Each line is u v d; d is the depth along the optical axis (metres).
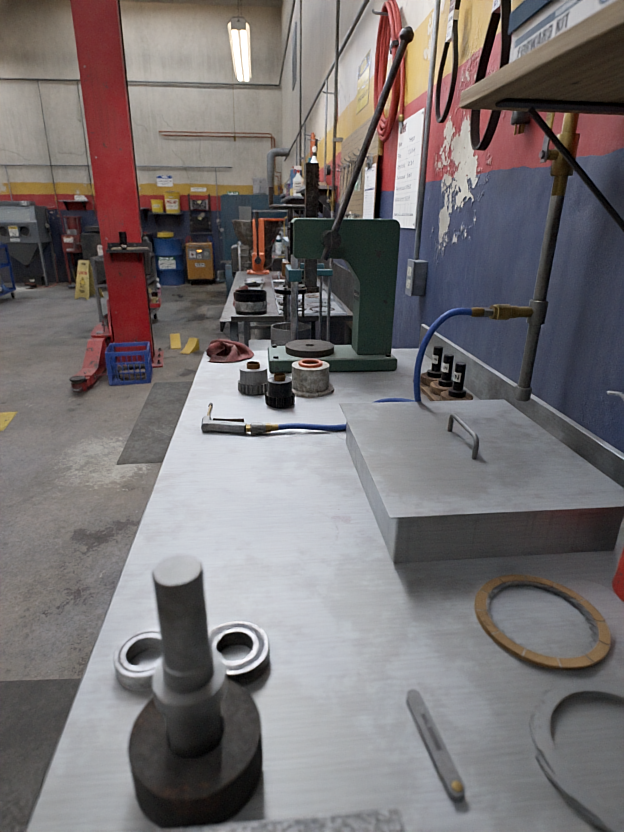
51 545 2.103
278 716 0.430
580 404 0.846
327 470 0.851
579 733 0.416
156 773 0.346
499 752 0.401
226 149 9.684
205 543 0.658
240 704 0.396
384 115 1.982
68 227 9.651
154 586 0.312
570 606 0.555
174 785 0.338
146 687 0.451
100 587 1.868
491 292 1.160
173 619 0.314
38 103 9.109
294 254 1.289
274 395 1.112
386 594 0.572
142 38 8.888
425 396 1.207
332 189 3.153
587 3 0.439
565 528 0.627
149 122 9.392
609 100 0.597
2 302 7.934
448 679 0.466
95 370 4.051
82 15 3.606
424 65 1.562
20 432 3.192
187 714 0.333
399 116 1.769
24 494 2.484
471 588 0.582
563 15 0.477
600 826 0.346
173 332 5.957
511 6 1.026
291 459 0.888
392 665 0.480
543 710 0.426
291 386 1.122
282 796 0.369
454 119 1.342
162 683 0.345
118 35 3.702
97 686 0.455
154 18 8.794
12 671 1.516
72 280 10.322
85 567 1.974
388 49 1.899
